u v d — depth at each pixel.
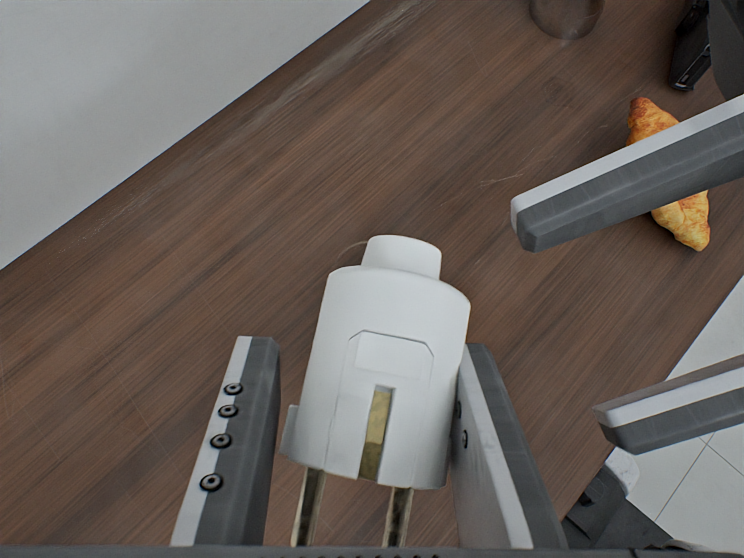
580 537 1.002
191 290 0.447
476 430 0.105
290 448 0.118
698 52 0.514
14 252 0.441
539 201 0.117
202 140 0.496
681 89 0.554
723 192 0.525
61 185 0.429
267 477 0.114
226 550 0.067
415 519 0.403
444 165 0.509
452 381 0.120
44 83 0.358
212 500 0.086
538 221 0.117
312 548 0.068
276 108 0.514
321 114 0.516
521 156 0.519
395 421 0.111
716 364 0.123
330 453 0.111
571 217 0.116
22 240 0.438
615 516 1.041
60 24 0.338
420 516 0.404
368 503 0.404
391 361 0.115
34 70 0.346
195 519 0.083
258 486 0.100
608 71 0.564
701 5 0.534
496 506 0.091
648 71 0.568
